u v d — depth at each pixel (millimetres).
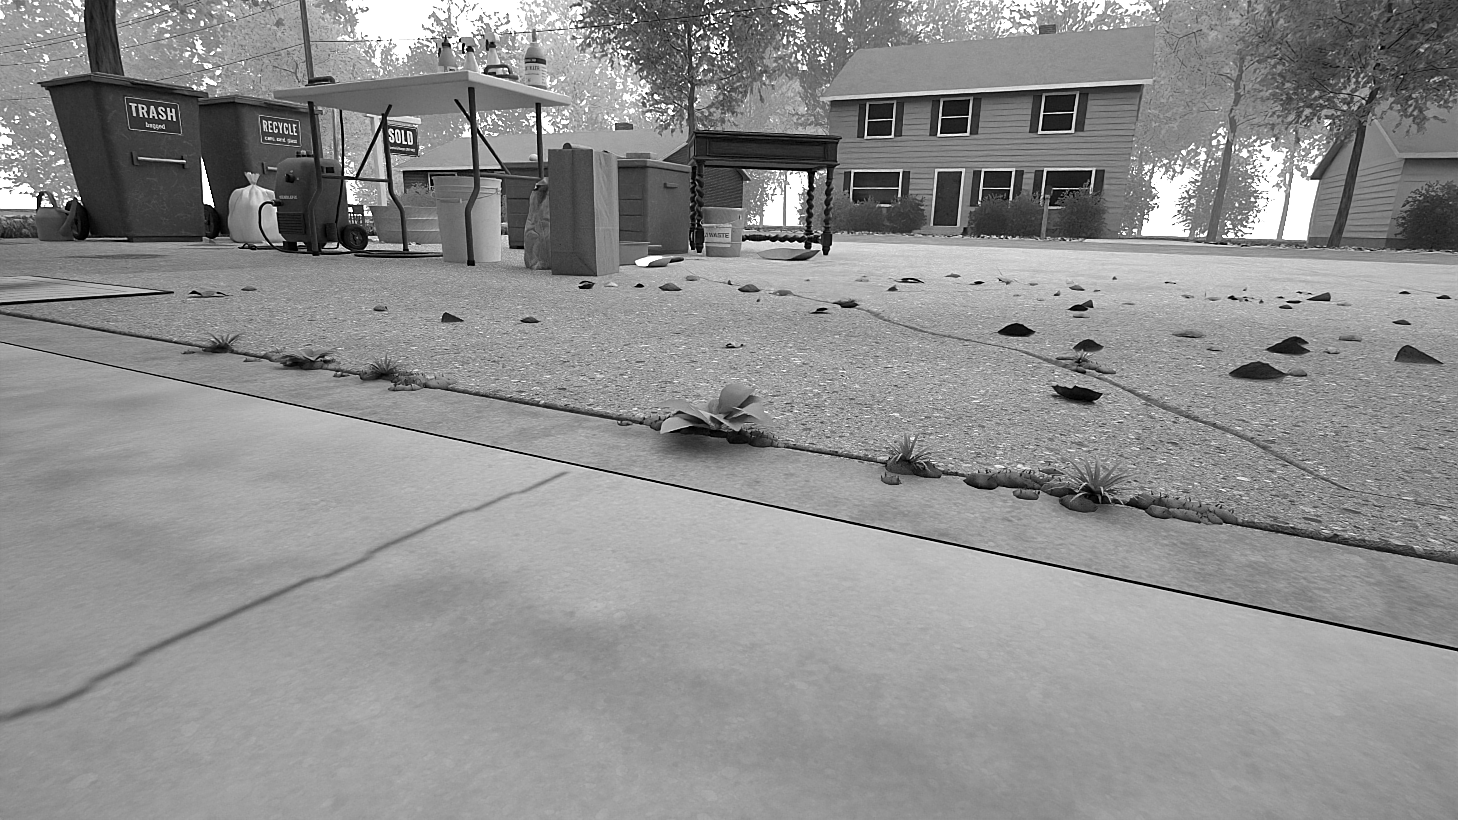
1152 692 307
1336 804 247
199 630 334
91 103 4077
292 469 549
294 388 803
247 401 743
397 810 236
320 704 286
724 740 272
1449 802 249
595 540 440
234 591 370
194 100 4468
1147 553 441
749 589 386
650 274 2672
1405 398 894
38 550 408
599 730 276
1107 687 310
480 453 597
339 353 928
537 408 744
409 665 313
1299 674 321
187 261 2795
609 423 695
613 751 265
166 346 1033
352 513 471
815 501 512
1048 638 346
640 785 250
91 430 632
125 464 550
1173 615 370
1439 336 1498
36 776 245
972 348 1188
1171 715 292
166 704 283
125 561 398
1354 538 471
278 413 701
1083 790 252
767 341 1207
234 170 4889
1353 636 353
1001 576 407
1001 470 587
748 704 293
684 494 519
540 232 2768
